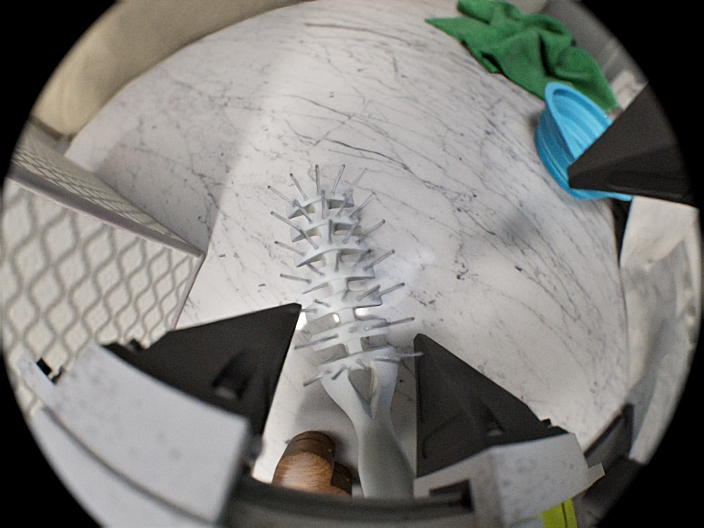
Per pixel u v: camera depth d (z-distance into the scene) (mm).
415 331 147
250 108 184
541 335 141
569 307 142
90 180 117
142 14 124
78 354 68
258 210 165
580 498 93
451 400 61
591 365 132
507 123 172
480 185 162
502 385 137
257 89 189
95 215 64
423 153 167
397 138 170
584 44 318
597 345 134
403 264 154
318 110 179
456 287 150
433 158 166
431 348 90
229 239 162
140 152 187
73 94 152
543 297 145
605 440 105
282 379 145
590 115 130
